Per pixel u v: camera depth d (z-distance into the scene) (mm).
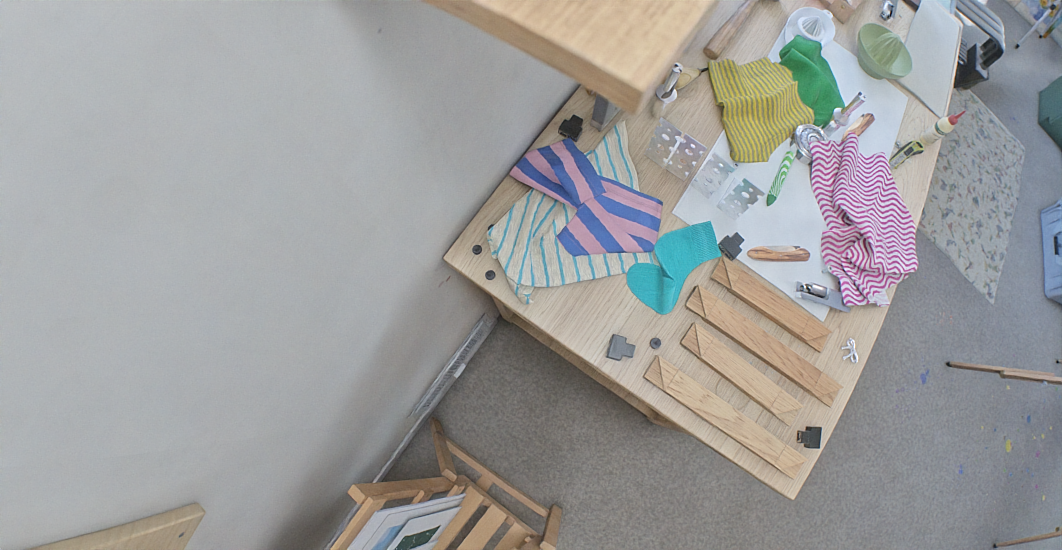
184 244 260
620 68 170
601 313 711
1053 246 1573
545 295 718
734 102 759
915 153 765
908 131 787
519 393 1555
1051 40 2011
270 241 342
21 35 108
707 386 683
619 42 173
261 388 455
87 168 170
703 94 799
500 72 516
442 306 913
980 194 1714
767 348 675
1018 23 2022
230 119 240
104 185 184
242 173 275
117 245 210
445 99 451
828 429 661
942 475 1432
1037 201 1709
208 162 243
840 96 777
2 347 158
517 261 702
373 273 550
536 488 1481
